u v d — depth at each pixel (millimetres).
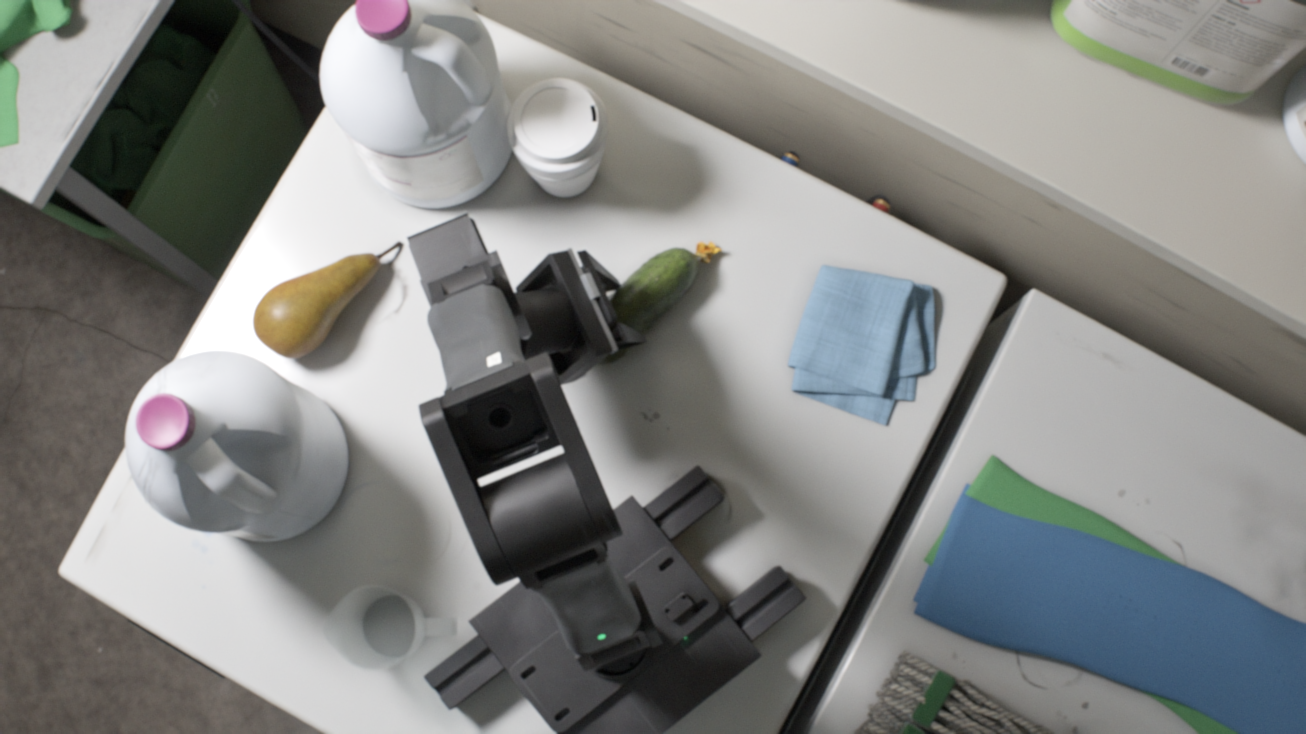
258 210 2207
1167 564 1210
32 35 1402
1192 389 1254
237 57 1839
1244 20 636
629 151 1289
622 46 1577
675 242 1275
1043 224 1446
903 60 746
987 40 749
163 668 2173
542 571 838
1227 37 659
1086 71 746
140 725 2157
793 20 750
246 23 1788
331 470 1170
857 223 1279
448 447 787
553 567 838
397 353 1256
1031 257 1555
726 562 1226
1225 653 1198
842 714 1204
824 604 1221
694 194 1282
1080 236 1424
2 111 1388
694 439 1245
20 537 2207
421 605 1219
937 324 1263
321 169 1285
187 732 2156
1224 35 658
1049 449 1244
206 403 984
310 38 2214
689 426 1246
